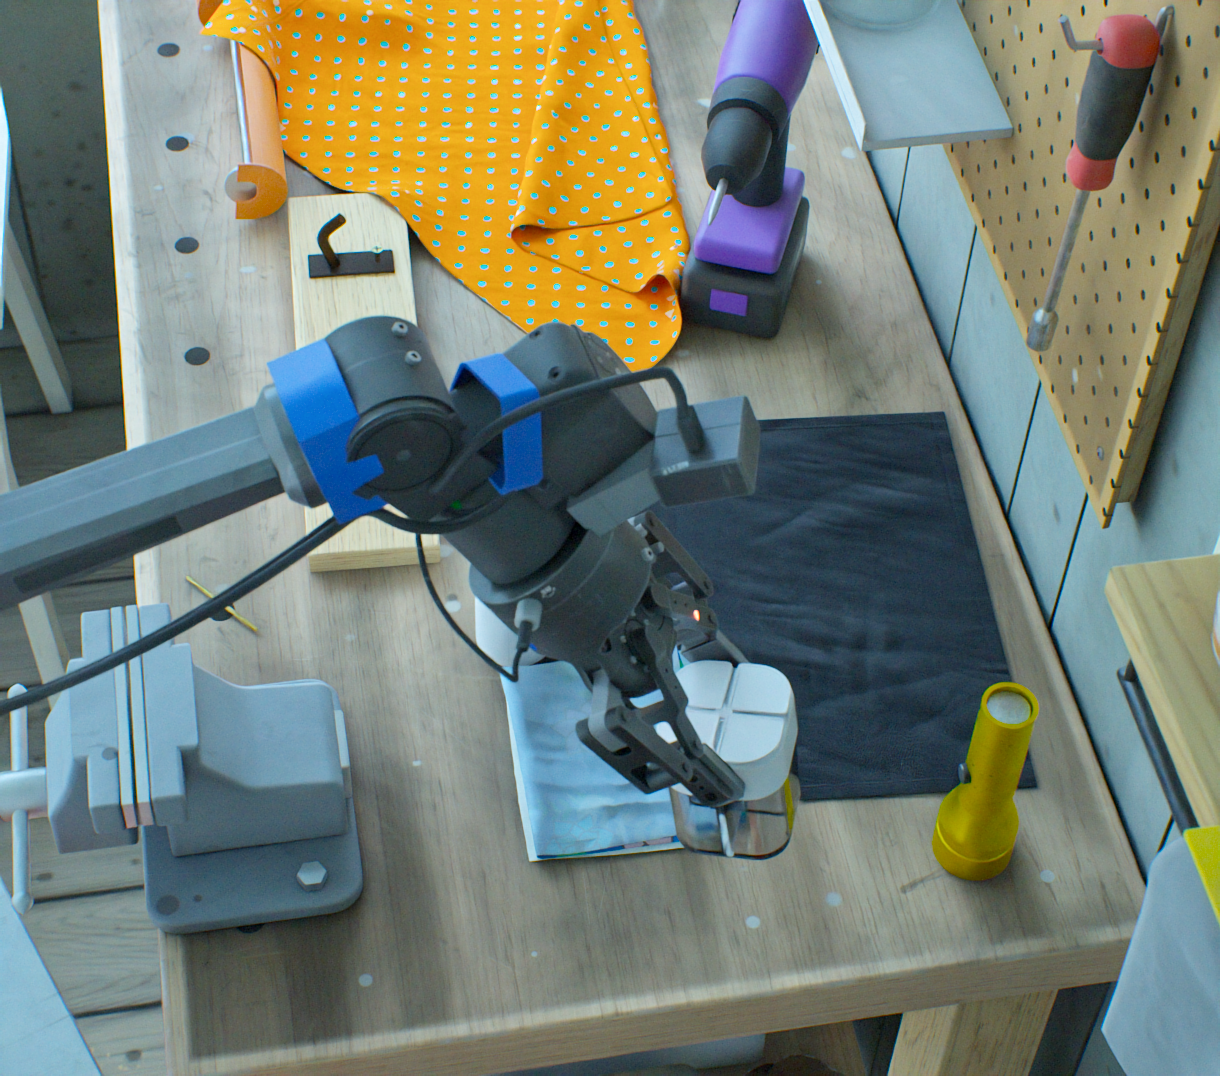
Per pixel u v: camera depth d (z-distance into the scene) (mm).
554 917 1406
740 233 1687
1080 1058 1623
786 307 1753
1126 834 1470
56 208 2772
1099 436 1363
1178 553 1329
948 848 1419
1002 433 1624
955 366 1715
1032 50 1401
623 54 1931
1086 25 1308
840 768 1480
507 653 1509
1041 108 1397
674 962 1388
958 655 1541
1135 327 1289
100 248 2831
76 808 1353
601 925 1403
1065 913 1417
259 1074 1339
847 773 1478
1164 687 1005
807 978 1383
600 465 1024
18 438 2831
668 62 1939
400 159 1847
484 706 1506
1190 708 998
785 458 1651
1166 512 1340
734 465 996
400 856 1430
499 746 1486
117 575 2697
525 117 1884
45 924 2396
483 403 1009
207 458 974
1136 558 1396
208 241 1784
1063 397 1417
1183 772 989
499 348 1717
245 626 1543
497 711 1504
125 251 1774
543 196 1803
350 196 1793
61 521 965
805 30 1603
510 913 1407
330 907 1395
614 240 1789
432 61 1927
